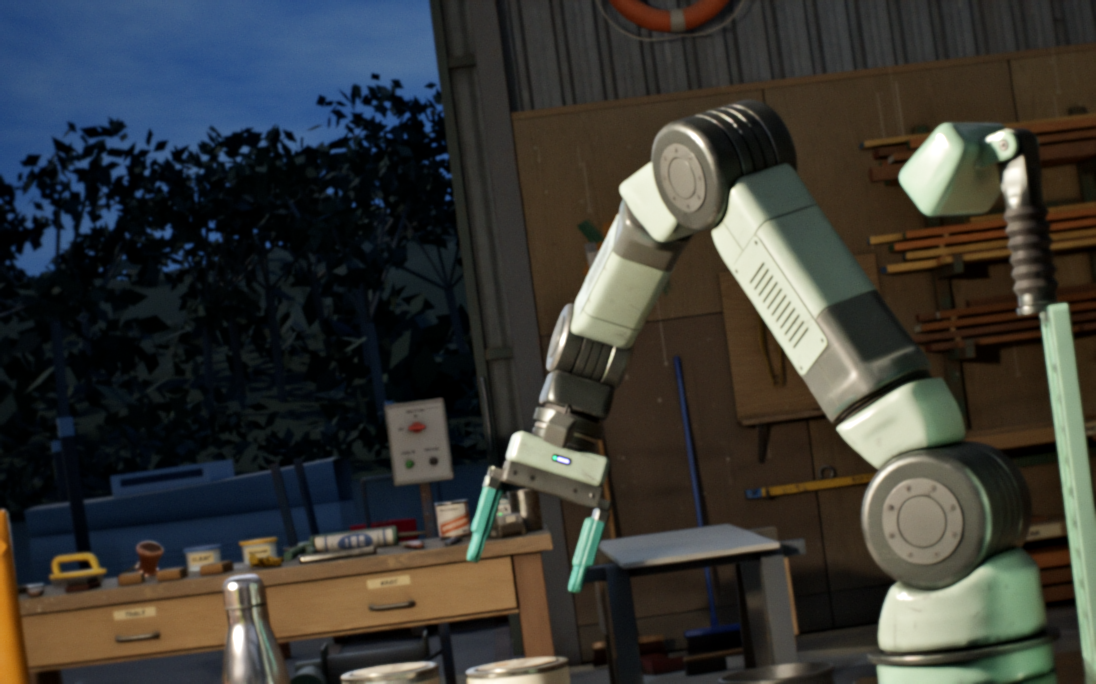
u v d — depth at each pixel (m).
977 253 10.378
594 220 10.718
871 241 10.580
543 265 10.706
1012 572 1.976
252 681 2.390
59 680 6.647
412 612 6.169
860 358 2.028
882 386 2.019
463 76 11.163
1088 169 10.595
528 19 10.980
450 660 8.976
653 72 11.008
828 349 2.044
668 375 10.697
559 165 10.725
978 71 10.779
